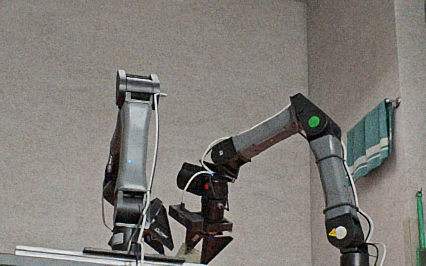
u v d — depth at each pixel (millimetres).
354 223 1797
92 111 3317
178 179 2027
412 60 2851
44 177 3155
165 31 3558
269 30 3713
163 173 3298
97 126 3298
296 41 3731
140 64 3462
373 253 2806
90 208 3158
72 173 3192
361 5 3206
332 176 1817
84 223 3128
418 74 2834
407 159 2685
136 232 1525
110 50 3448
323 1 3616
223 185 1974
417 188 2653
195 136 3402
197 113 3446
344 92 3247
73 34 3429
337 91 3318
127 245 1587
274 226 3343
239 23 3682
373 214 2849
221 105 3493
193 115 3438
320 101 3482
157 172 3293
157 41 3528
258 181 3402
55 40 3395
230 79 3556
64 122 3265
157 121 1716
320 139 1862
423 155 2709
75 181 3183
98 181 3209
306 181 3465
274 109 3559
